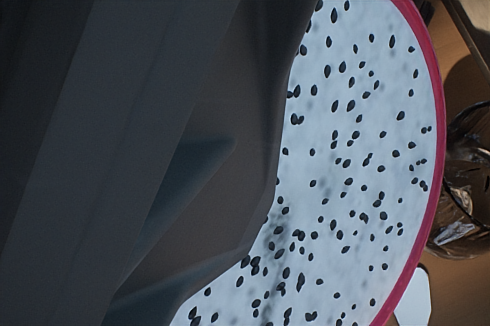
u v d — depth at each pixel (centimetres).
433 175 15.7
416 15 13.9
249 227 10.9
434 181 15.8
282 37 7.6
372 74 13.4
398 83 14.0
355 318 15.0
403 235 15.5
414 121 14.7
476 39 60.3
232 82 7.8
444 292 45.1
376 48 13.3
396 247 15.4
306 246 13.4
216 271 10.4
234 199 9.7
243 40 7.5
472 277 45.6
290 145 12.4
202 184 6.8
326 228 13.6
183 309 11.7
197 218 8.9
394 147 14.4
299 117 12.4
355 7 12.7
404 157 14.8
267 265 12.8
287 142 12.3
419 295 44.6
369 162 14.0
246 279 12.5
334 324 14.6
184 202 6.1
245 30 7.4
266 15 7.5
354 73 13.1
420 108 14.7
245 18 7.3
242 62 7.8
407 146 14.7
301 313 13.8
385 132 14.1
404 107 14.4
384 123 14.0
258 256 12.5
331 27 12.4
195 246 9.4
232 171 9.1
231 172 9.1
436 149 15.6
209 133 8.0
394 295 15.8
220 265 10.4
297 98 12.3
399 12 13.6
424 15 43.7
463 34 51.2
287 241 13.0
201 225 9.2
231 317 12.5
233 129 8.5
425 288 44.7
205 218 9.2
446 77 49.9
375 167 14.2
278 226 12.7
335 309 14.5
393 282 15.7
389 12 13.4
